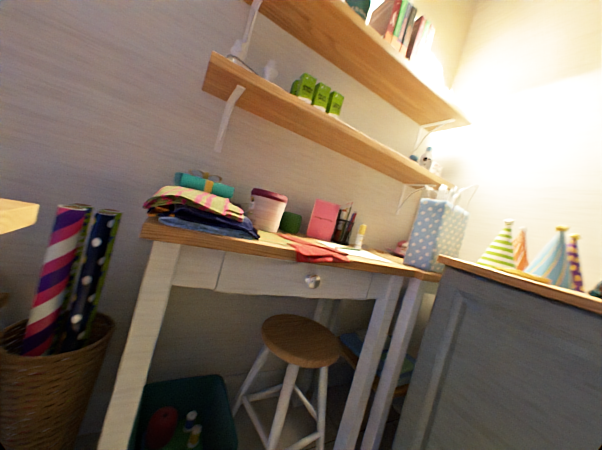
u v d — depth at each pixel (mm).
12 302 608
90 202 647
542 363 495
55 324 536
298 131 869
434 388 658
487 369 566
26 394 489
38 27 558
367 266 632
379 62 850
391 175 1134
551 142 893
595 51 849
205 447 747
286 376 671
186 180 576
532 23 1037
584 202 790
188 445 684
